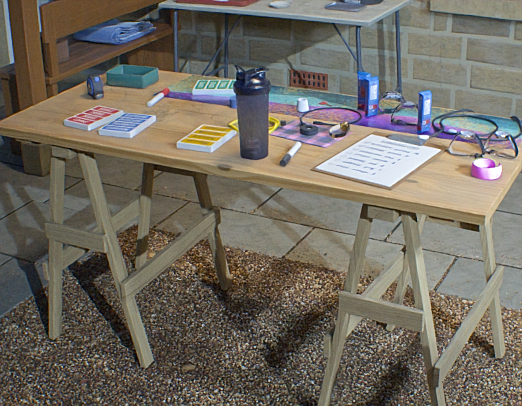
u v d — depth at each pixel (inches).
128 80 108.95
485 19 164.05
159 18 195.89
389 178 81.77
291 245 134.49
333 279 125.24
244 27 187.23
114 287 122.92
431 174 83.21
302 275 126.36
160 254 106.88
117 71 112.28
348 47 163.70
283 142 91.10
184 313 116.79
